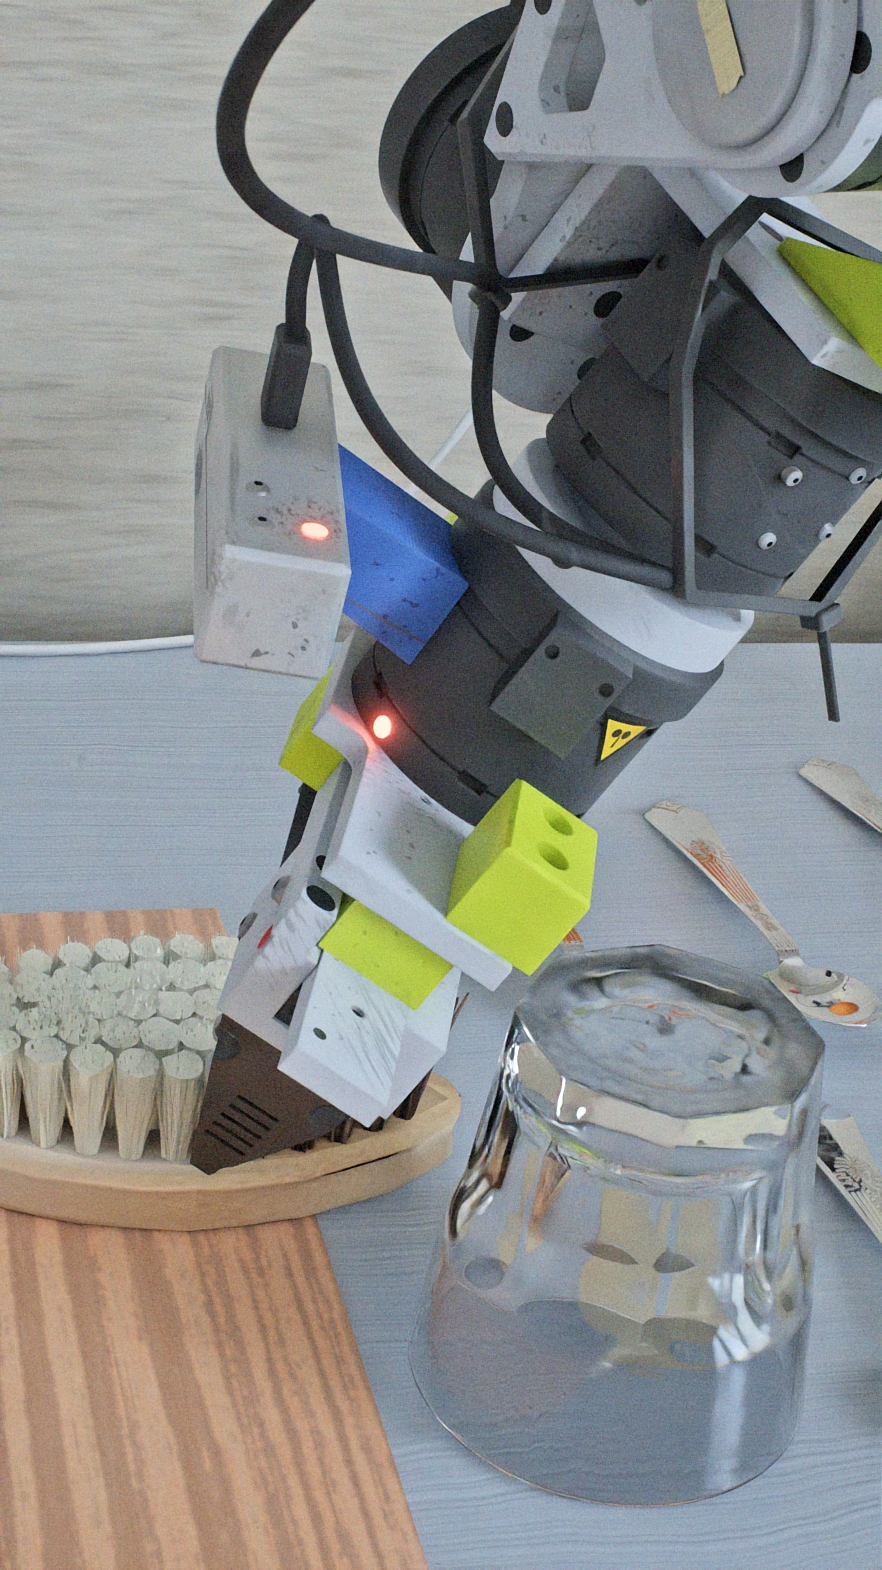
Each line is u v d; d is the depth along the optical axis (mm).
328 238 412
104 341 908
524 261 508
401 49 883
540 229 507
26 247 884
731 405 471
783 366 463
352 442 950
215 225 897
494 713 503
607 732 507
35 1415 507
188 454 936
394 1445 515
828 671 507
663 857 745
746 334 464
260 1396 520
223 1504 492
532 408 543
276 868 713
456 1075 633
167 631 969
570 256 504
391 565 498
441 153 530
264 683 815
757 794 788
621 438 482
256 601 463
